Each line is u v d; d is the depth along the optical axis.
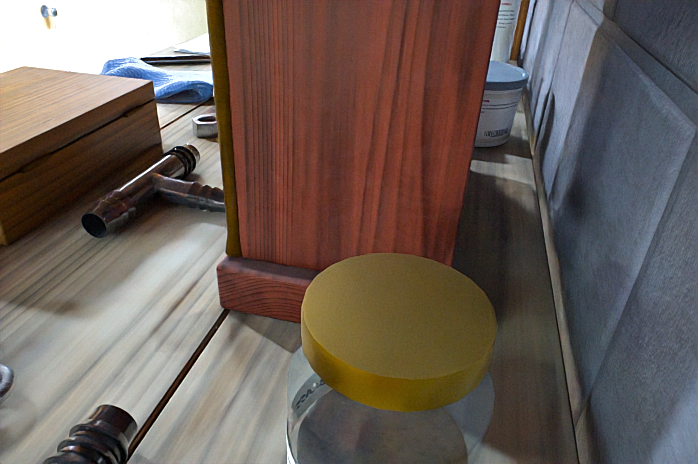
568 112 0.464
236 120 0.270
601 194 0.321
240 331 0.310
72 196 0.432
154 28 3.892
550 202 0.477
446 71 0.232
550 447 0.251
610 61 0.351
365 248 0.290
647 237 0.241
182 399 0.265
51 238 0.386
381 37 0.232
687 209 0.203
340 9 0.230
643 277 0.235
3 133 0.386
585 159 0.375
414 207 0.270
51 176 0.406
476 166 0.535
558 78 0.545
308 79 0.249
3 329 0.303
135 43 3.703
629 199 0.270
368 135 0.256
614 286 0.270
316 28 0.237
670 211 0.218
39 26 2.875
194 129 0.573
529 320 0.330
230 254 0.313
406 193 0.267
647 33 0.285
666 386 0.196
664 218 0.229
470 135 0.244
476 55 0.226
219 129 0.274
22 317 0.312
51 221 0.407
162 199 0.429
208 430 0.250
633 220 0.259
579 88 0.435
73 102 0.453
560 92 0.520
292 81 0.252
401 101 0.244
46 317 0.313
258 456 0.239
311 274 0.305
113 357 0.288
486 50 0.224
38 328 0.305
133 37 3.670
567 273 0.372
